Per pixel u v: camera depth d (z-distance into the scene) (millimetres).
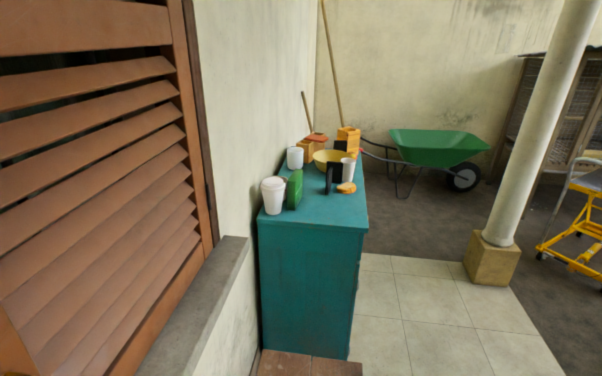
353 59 3253
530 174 1776
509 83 3164
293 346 1487
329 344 1449
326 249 1213
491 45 3040
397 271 2216
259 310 1486
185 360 566
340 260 1228
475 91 3237
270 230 1208
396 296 2006
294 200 1212
